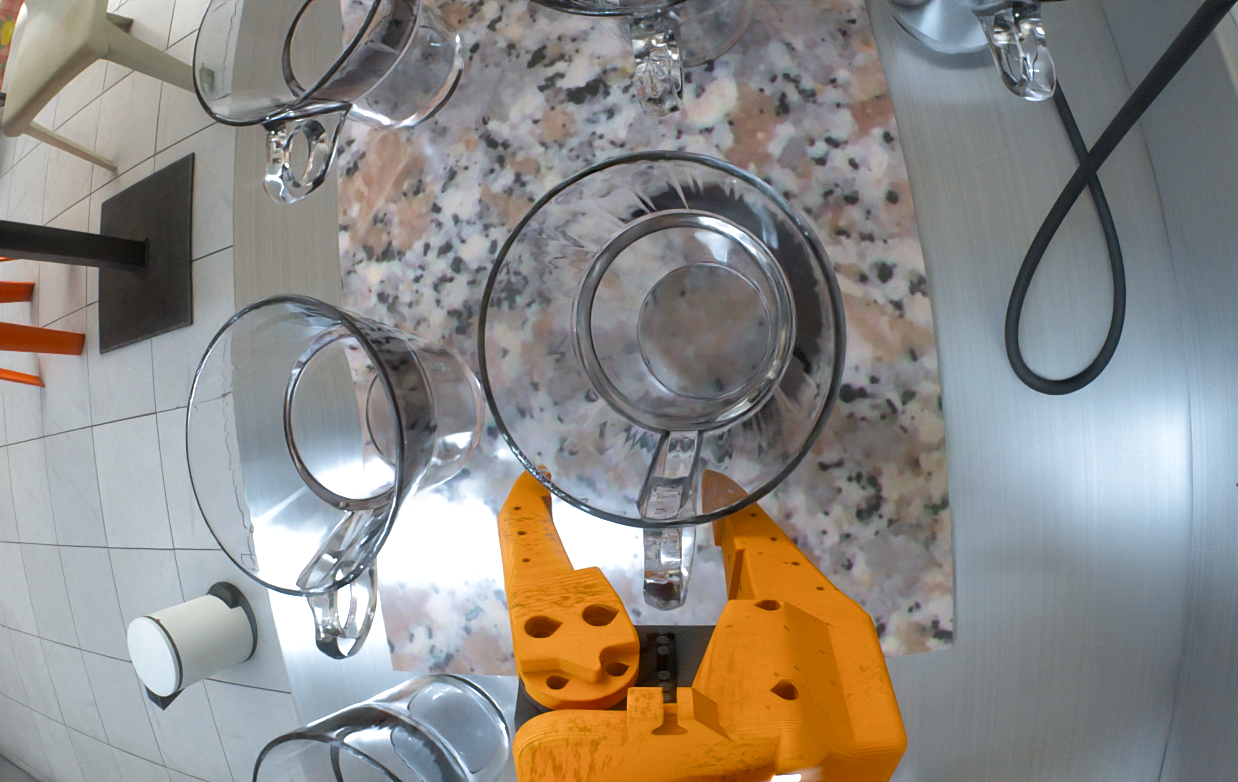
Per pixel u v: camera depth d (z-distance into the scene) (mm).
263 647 1439
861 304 242
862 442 244
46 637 1730
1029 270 212
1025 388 231
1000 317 233
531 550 158
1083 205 221
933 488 238
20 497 1723
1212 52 141
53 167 1636
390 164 283
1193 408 208
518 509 174
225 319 1424
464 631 283
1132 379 220
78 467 1605
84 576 1627
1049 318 228
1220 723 170
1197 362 201
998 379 234
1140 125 212
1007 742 235
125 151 1525
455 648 284
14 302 1703
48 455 1653
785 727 101
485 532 279
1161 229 213
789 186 246
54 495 1652
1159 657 217
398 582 290
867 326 242
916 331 237
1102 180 218
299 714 313
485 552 279
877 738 106
